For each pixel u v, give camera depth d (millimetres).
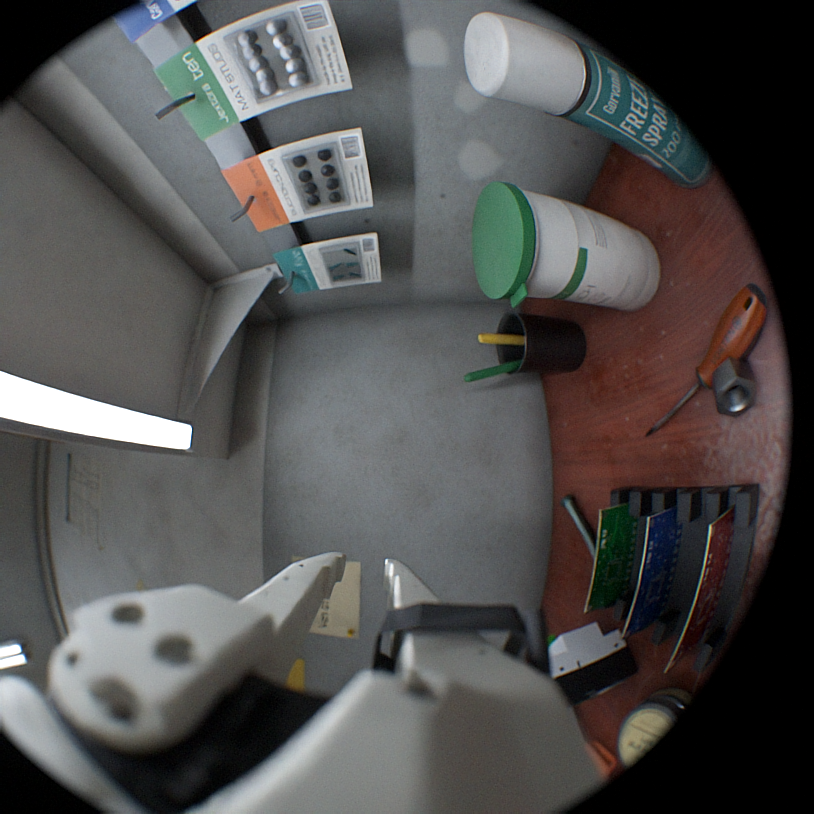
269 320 392
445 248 223
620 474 121
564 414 214
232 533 328
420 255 241
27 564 461
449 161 121
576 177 81
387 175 146
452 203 163
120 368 171
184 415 254
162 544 357
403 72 51
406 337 327
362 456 308
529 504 240
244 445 353
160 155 98
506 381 280
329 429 326
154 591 342
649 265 55
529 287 111
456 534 258
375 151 124
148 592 344
